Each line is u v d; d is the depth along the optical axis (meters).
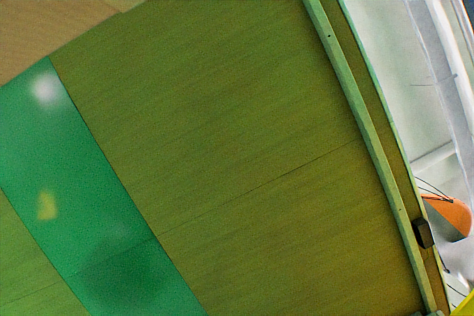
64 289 0.757
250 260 0.733
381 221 0.712
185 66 0.629
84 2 0.158
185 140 0.665
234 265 0.736
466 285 0.698
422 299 0.769
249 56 0.625
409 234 0.678
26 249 0.730
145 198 0.696
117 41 0.616
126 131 0.660
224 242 0.722
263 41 0.618
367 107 0.649
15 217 0.709
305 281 0.748
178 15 0.605
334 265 0.738
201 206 0.701
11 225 0.714
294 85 0.639
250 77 0.634
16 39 0.155
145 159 0.674
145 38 0.615
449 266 0.781
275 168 0.680
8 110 0.647
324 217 0.708
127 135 0.662
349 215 0.707
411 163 3.422
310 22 0.609
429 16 2.610
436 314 0.724
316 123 0.657
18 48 0.166
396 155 0.674
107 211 0.703
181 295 0.757
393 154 0.674
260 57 0.625
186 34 0.614
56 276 0.747
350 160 0.676
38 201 0.698
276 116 0.653
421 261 0.696
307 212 0.705
